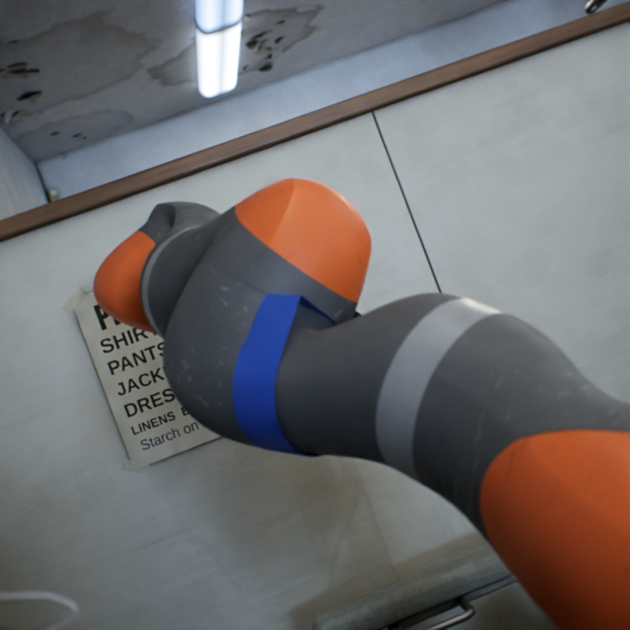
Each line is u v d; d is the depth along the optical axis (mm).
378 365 682
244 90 6681
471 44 6884
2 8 4016
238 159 1576
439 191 1609
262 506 1550
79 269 1538
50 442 1519
